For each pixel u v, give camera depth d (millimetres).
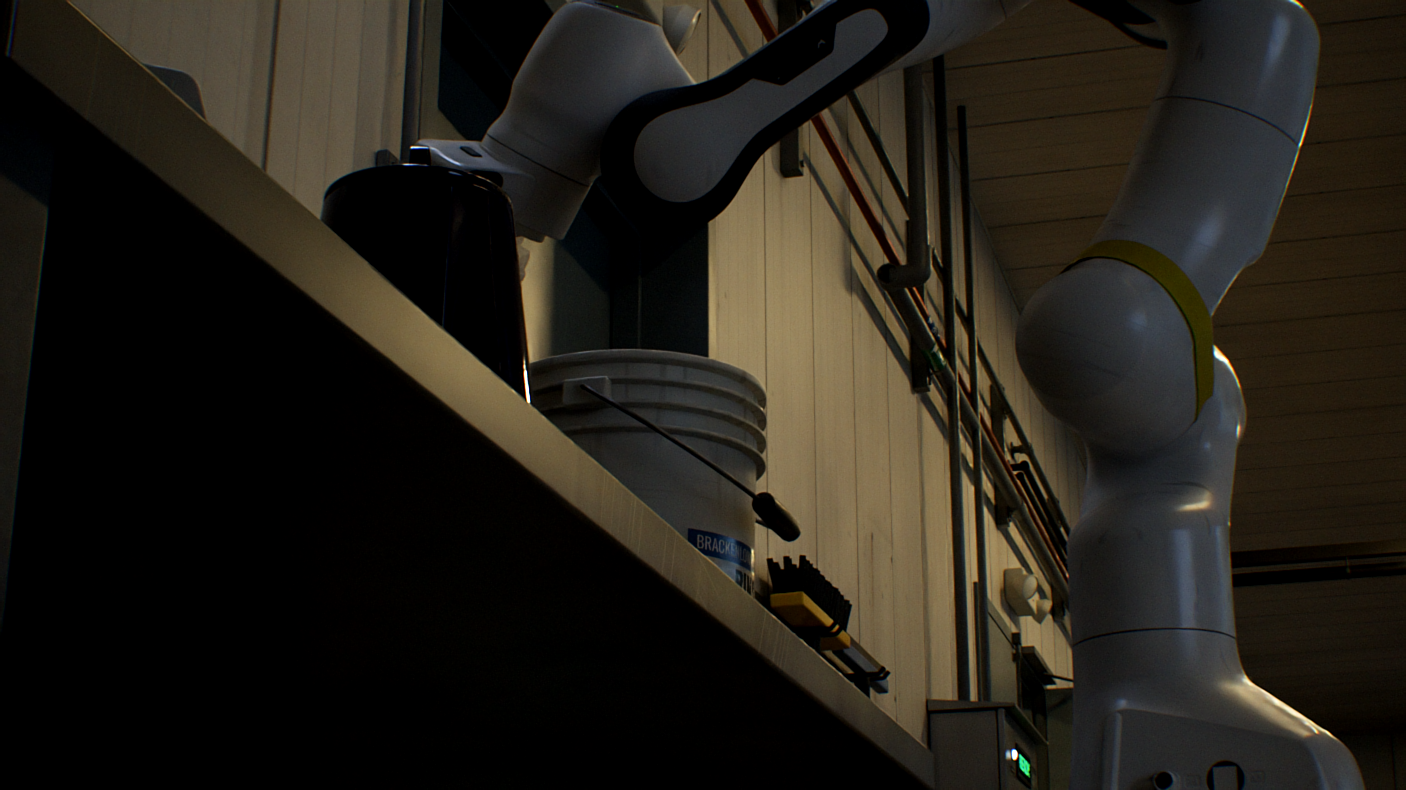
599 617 1208
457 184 1186
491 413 909
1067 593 8255
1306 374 9035
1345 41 6240
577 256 3674
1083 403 1404
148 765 1722
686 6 3485
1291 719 1341
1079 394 1399
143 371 817
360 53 2455
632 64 1573
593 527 1029
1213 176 1462
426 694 1425
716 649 1288
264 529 1033
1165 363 1408
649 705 1460
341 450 912
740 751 1639
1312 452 10086
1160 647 1382
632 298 3817
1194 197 1460
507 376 1159
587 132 1575
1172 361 1414
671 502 1653
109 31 1915
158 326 771
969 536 6545
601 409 1671
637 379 1670
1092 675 1403
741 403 1721
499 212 1203
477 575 1117
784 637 1371
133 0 1961
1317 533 11475
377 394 842
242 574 1117
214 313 759
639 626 1230
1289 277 7999
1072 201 7351
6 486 581
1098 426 1430
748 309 4119
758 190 4291
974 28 1567
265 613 1202
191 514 1008
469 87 3248
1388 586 12627
